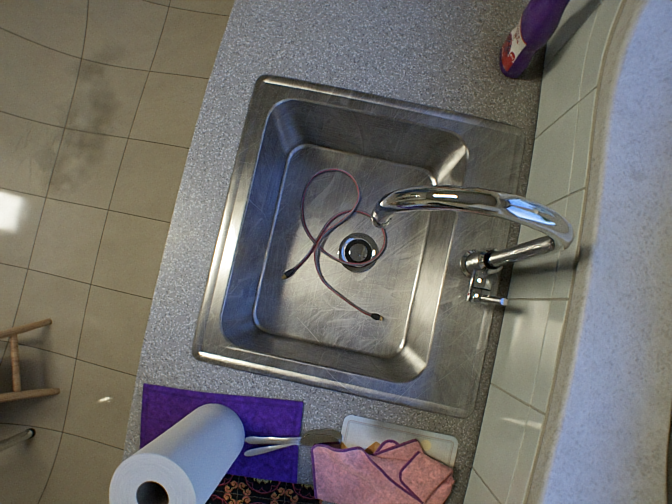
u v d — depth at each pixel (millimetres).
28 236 1600
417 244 852
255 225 749
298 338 841
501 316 675
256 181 705
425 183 859
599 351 404
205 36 1643
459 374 668
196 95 1629
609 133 416
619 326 405
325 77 696
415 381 667
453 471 662
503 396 603
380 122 712
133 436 665
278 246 852
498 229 680
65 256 1595
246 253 732
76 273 1592
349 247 851
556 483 397
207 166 688
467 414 663
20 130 1623
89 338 1578
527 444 497
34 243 1598
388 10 703
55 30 1644
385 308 845
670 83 418
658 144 415
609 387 402
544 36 567
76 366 1572
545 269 556
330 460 657
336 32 701
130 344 1577
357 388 666
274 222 854
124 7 1651
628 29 426
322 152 862
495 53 699
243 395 669
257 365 668
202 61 1637
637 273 408
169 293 677
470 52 699
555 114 612
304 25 702
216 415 609
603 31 513
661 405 401
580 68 548
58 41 1642
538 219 325
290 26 702
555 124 607
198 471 459
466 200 326
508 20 702
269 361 669
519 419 536
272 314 845
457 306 673
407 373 705
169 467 432
